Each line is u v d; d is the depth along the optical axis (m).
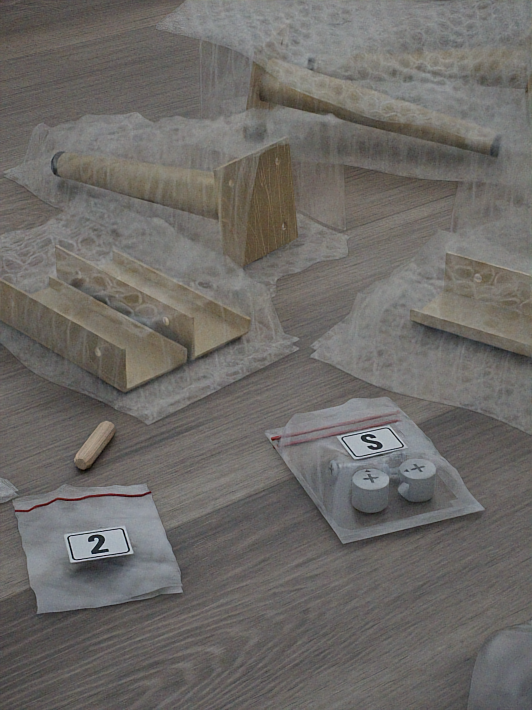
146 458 0.689
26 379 0.743
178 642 0.588
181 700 0.562
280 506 0.660
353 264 0.843
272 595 0.611
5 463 0.685
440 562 0.629
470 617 0.601
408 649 0.586
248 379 0.744
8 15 1.172
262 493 0.668
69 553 0.621
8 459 0.688
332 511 0.646
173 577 0.620
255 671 0.575
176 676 0.573
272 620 0.599
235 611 0.603
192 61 1.095
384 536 0.643
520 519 0.654
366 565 0.627
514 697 0.565
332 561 0.629
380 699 0.563
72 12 1.178
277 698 0.563
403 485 0.669
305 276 0.831
